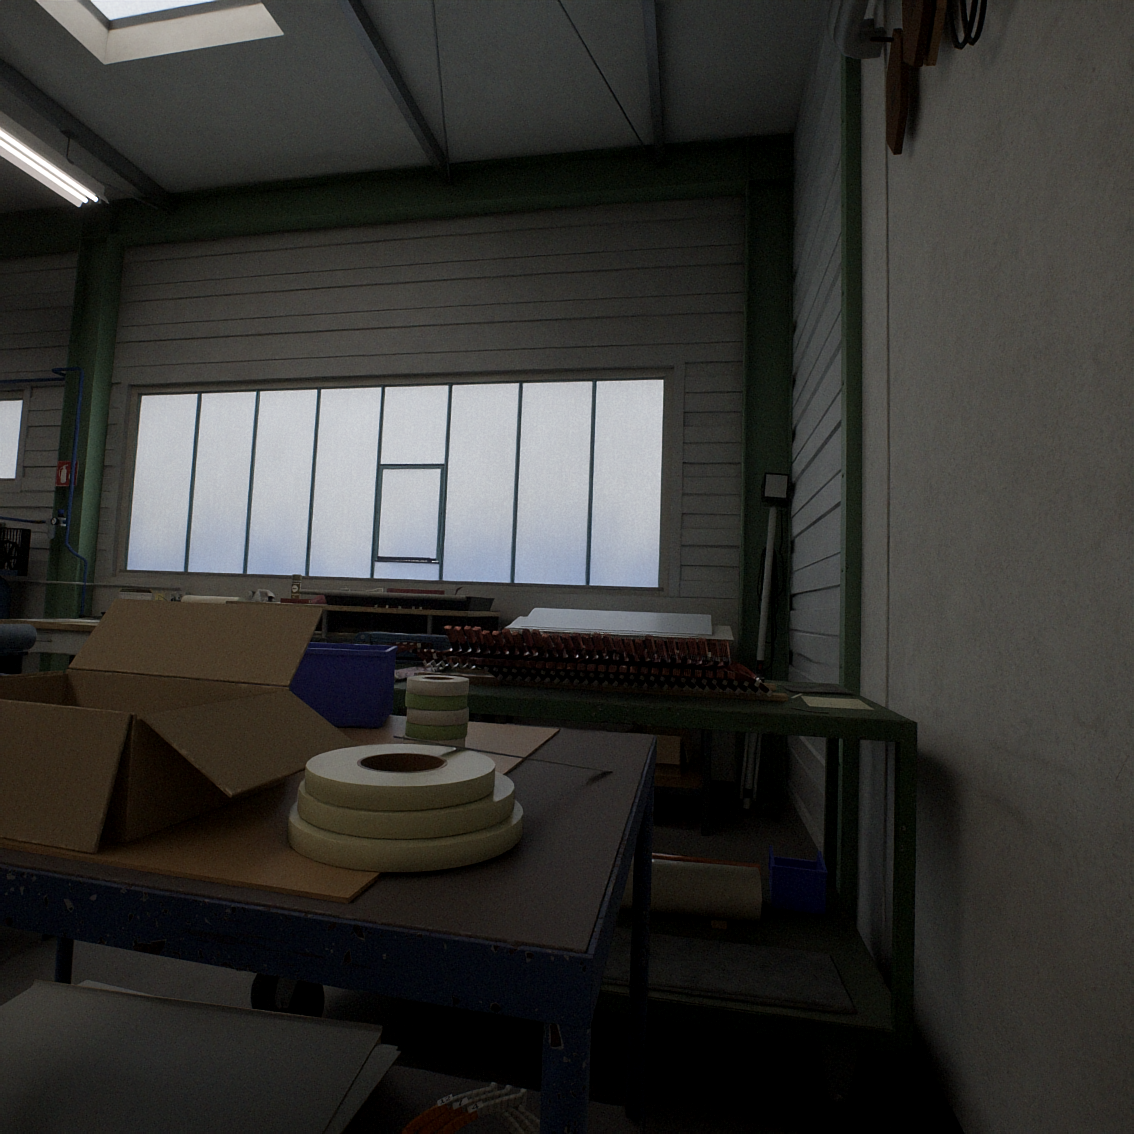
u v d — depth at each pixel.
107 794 0.542
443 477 4.927
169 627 0.864
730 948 1.740
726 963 1.670
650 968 1.634
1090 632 1.002
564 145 4.616
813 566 3.383
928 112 1.769
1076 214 1.059
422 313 4.986
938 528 1.652
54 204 5.492
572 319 4.780
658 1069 1.699
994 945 1.278
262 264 5.284
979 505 1.413
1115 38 0.953
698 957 1.692
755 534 4.328
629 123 4.175
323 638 4.121
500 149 4.681
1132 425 0.914
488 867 0.557
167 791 0.600
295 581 4.830
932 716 1.657
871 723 1.478
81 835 0.535
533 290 4.834
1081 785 1.012
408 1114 1.121
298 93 4.202
